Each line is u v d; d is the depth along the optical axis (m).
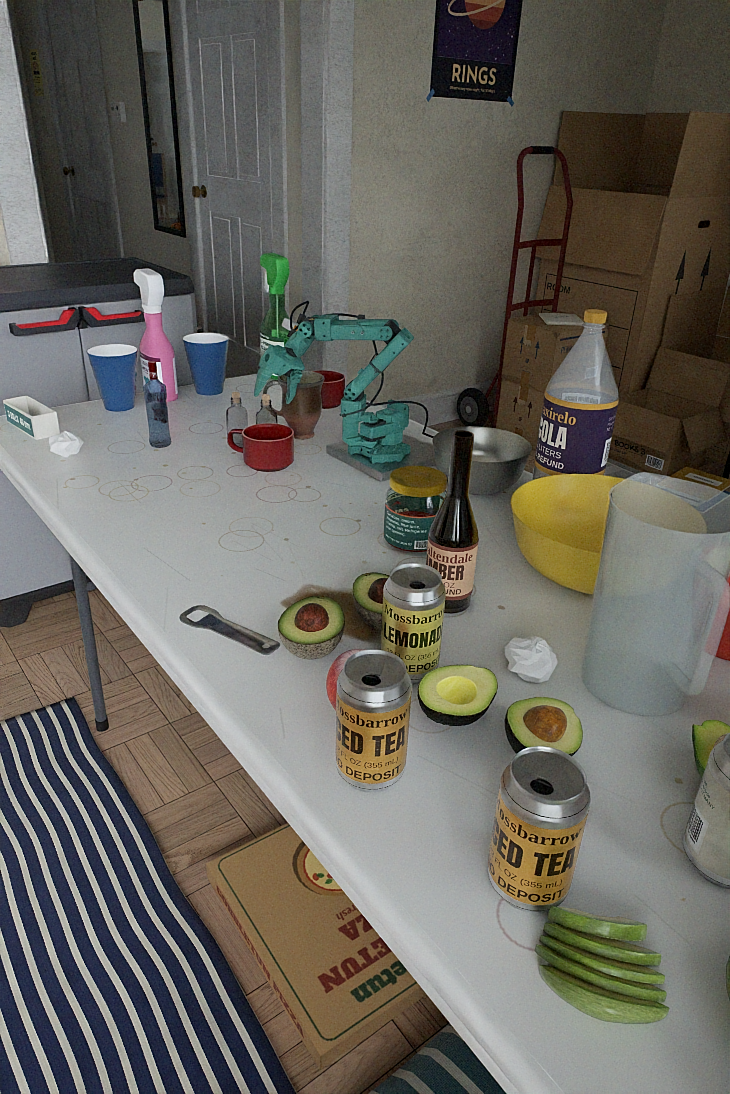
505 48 3.164
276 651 0.886
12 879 1.458
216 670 0.852
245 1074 1.168
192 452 1.410
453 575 0.933
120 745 1.783
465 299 3.590
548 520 1.128
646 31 3.587
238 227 3.795
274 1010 1.262
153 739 1.803
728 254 3.582
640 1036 0.521
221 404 1.654
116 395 1.570
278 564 1.061
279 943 1.316
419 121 3.063
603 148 3.685
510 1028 0.522
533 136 3.439
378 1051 1.212
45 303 1.881
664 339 3.517
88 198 5.318
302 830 0.700
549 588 1.025
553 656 0.839
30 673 2.004
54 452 1.365
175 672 0.870
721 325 3.735
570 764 0.576
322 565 1.062
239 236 3.812
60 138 5.368
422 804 0.692
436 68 3.012
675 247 3.322
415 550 1.085
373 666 0.672
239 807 1.631
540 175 3.556
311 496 1.258
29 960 1.320
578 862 0.642
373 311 3.303
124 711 1.885
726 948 0.579
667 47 3.640
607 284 3.485
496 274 3.642
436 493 1.056
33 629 2.175
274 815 1.615
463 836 0.662
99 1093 1.145
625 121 3.700
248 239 3.755
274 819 1.606
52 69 5.168
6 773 1.689
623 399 3.404
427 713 0.757
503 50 3.162
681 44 3.586
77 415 1.567
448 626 0.940
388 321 1.263
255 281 3.809
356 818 0.676
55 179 5.731
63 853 1.510
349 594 0.997
